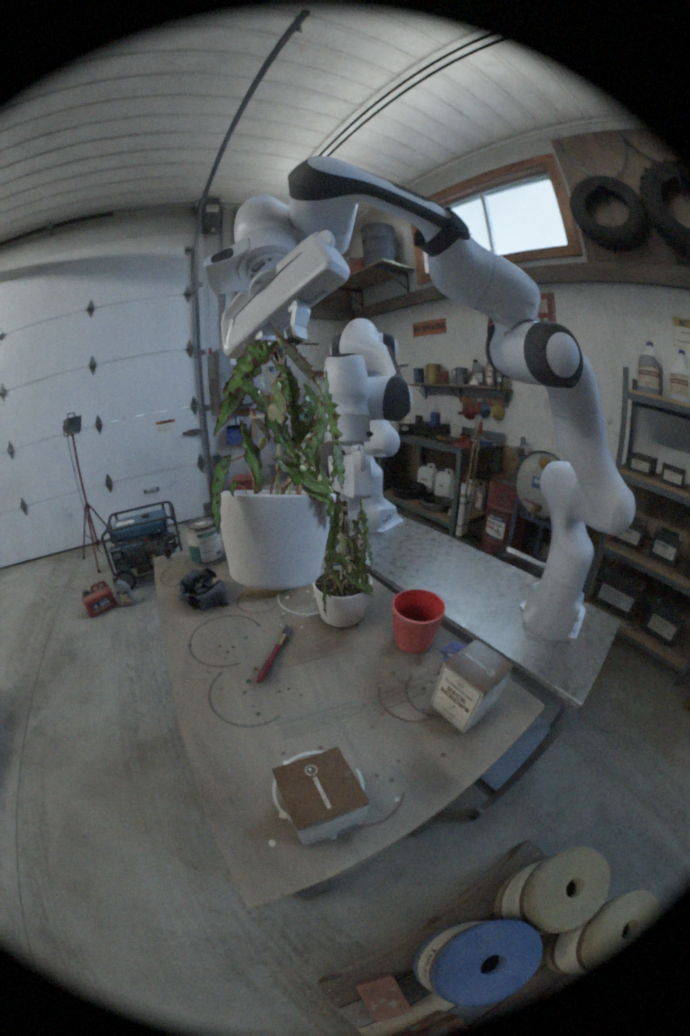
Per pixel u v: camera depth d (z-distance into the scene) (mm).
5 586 2098
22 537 2473
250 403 3201
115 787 803
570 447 445
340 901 486
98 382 2433
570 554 523
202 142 1124
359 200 260
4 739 810
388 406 613
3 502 2260
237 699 507
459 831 654
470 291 345
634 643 1081
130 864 521
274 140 1241
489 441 2209
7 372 1880
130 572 2089
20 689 1129
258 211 294
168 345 2630
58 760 832
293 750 412
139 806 753
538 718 815
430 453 3007
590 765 689
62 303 1922
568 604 550
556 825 534
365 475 527
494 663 405
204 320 2729
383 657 588
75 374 2285
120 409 2638
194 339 2764
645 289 754
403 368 3010
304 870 233
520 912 218
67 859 440
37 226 1332
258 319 327
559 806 598
